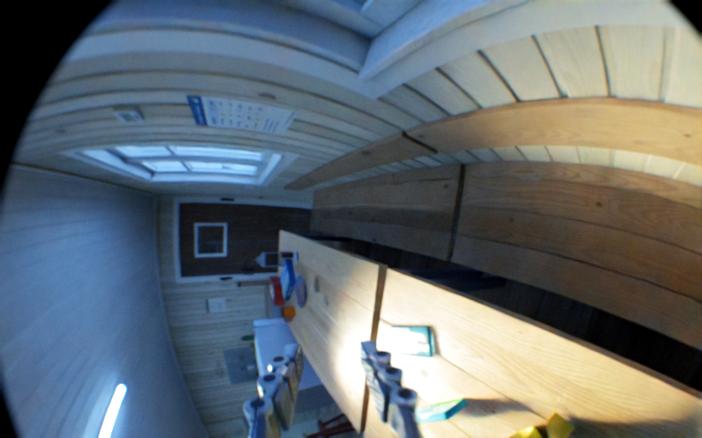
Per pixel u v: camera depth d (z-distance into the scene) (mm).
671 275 254
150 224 1659
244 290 2816
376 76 285
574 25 77
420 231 906
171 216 1870
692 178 159
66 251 385
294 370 127
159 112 266
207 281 2425
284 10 144
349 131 567
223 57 180
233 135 538
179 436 1656
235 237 2530
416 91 334
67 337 372
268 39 170
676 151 133
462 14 118
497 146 464
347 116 467
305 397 1762
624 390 192
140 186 1068
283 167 1015
